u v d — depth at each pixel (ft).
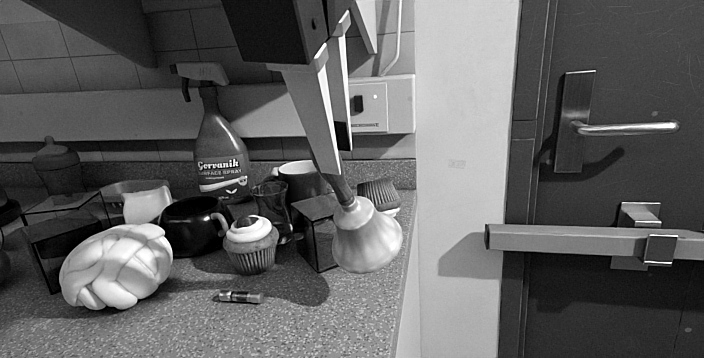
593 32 2.213
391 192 2.048
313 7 0.730
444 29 2.273
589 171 2.465
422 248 2.792
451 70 2.340
